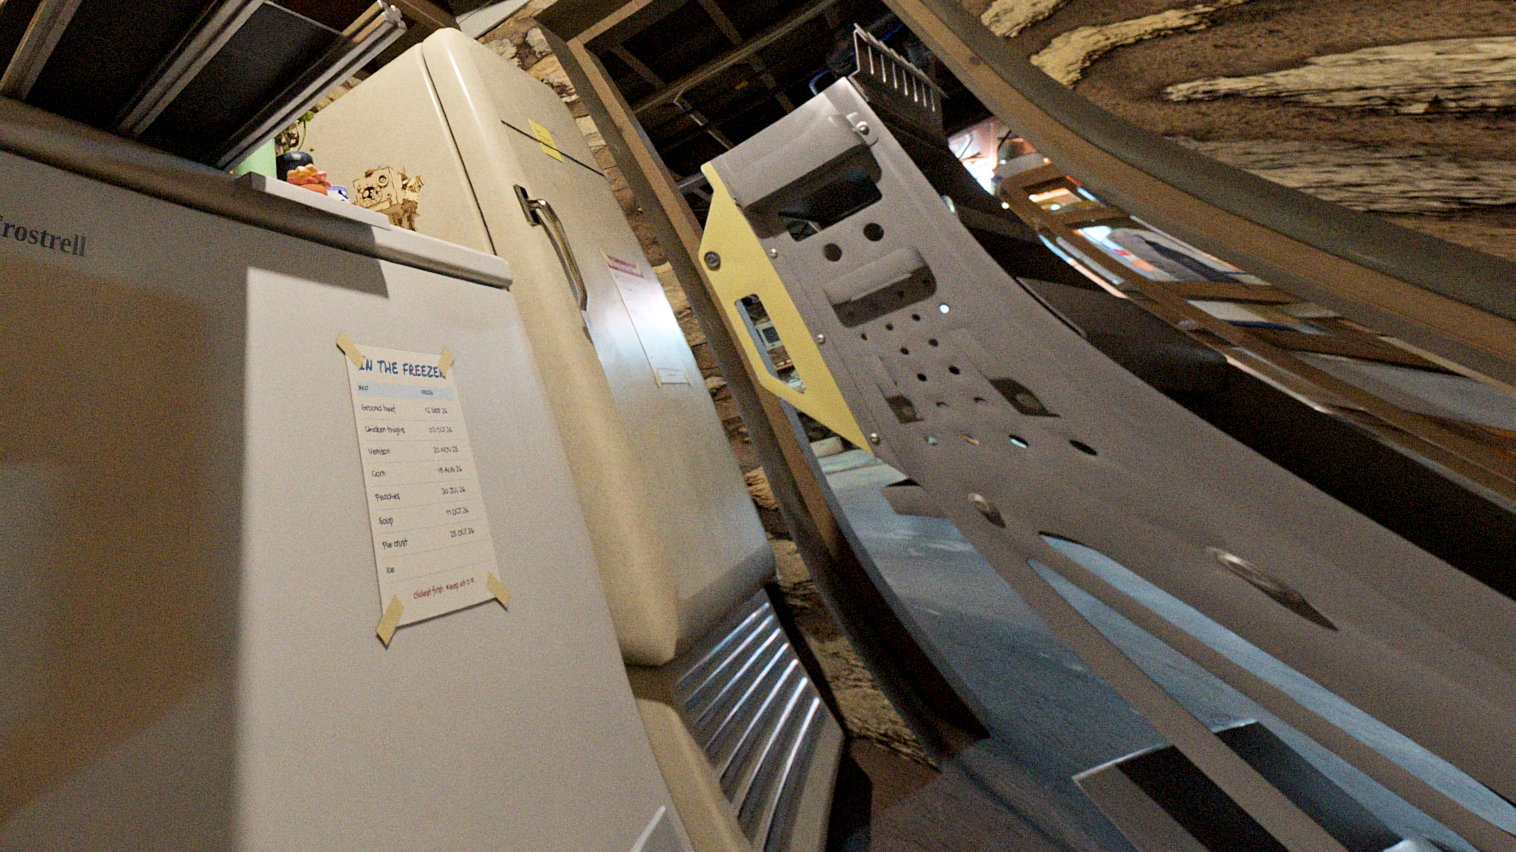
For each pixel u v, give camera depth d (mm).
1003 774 723
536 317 943
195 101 646
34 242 500
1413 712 438
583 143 1535
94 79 615
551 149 1337
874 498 2353
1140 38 768
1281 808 460
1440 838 867
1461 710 432
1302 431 660
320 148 1641
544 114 1474
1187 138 721
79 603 339
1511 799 427
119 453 425
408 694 397
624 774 433
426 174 1287
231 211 667
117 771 273
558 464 701
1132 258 3235
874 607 883
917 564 1394
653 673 564
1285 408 665
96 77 613
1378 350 2009
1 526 347
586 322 925
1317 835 454
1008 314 570
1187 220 801
